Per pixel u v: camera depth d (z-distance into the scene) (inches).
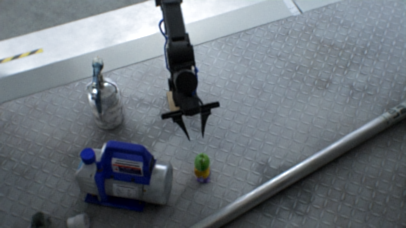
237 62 80.65
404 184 67.55
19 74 80.61
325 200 66.57
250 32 84.29
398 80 77.52
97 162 62.68
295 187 67.77
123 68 80.68
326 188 67.55
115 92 70.92
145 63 81.14
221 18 86.38
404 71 78.48
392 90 76.47
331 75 78.51
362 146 71.07
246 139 72.33
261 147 71.49
